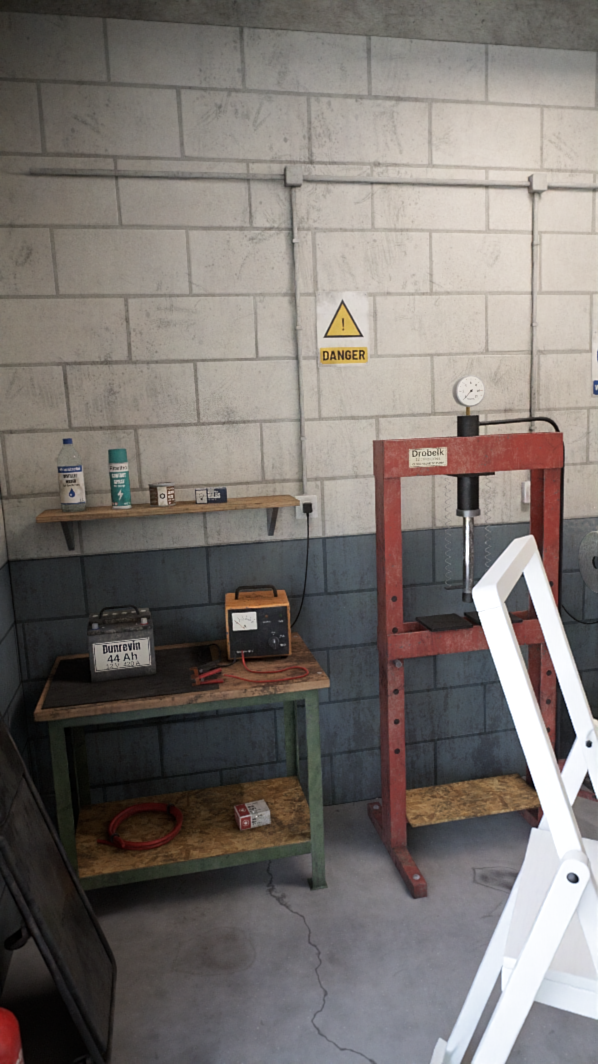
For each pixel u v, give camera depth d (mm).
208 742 2740
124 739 2671
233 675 2301
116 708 2111
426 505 2774
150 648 2304
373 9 2448
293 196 2471
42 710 2080
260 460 2613
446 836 2652
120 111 2337
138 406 2494
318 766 2320
